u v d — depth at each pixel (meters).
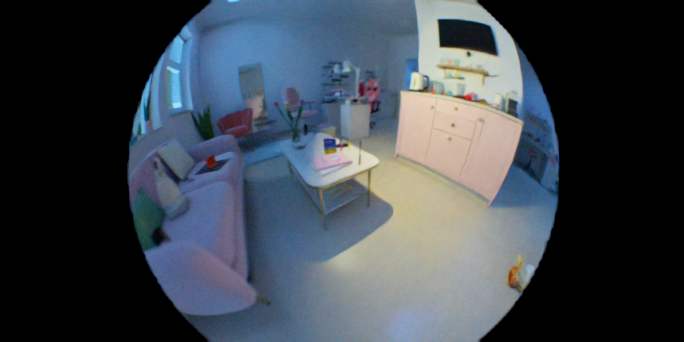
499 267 0.447
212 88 1.768
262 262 0.678
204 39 1.047
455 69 1.035
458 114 0.977
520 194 0.965
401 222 0.945
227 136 1.084
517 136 0.558
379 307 0.486
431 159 1.373
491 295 0.317
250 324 0.341
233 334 0.238
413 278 0.594
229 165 0.855
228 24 1.193
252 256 0.701
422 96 1.208
